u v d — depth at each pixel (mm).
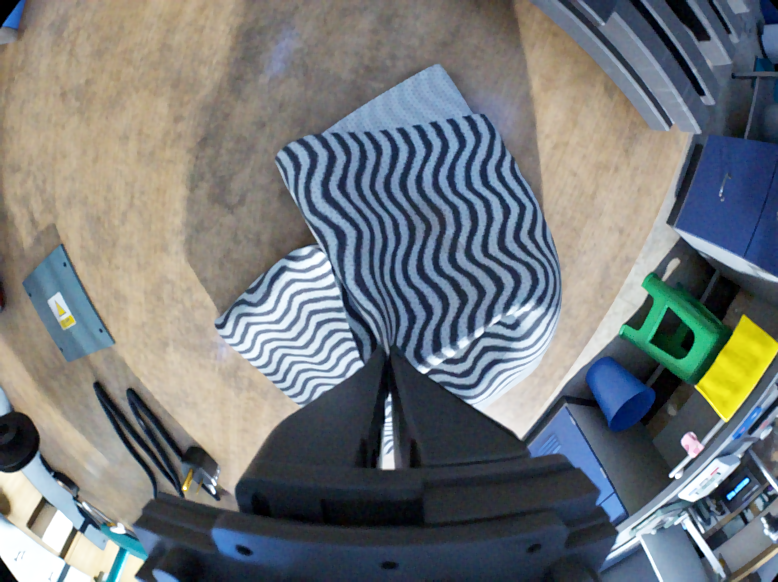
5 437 130
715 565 456
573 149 140
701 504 676
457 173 139
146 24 93
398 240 137
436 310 132
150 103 115
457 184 141
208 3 95
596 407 1396
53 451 275
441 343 127
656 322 1076
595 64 118
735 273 835
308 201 120
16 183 114
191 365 190
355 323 129
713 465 543
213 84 117
